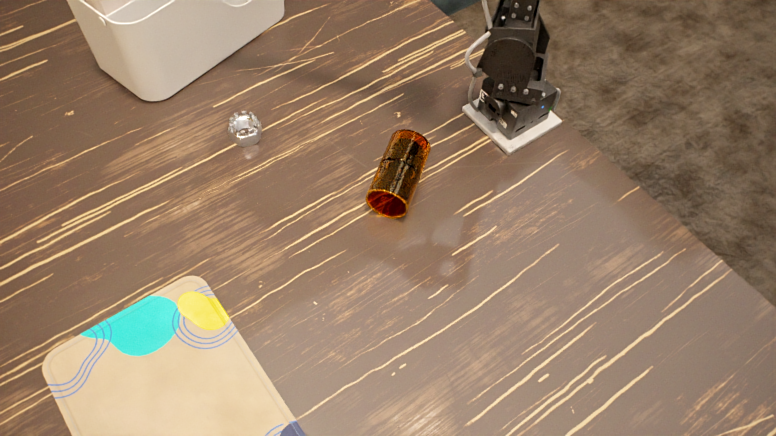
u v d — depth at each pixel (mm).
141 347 848
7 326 859
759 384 856
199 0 1004
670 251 962
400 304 898
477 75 956
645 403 837
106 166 1004
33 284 893
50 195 972
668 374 859
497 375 849
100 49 1044
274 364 845
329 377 839
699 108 2390
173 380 826
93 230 942
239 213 968
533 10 891
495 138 1053
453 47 1177
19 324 861
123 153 1019
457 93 1117
